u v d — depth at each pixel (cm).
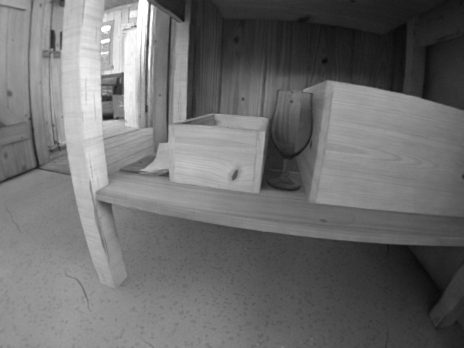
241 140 36.5
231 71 72.3
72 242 55.4
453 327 28.3
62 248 52.1
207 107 77.9
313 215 32.1
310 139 40.8
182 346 32.3
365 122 30.3
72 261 48.3
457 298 26.7
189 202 34.5
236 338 34.6
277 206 34.6
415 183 31.0
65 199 79.2
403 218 31.0
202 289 45.9
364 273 50.0
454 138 26.8
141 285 45.1
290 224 29.7
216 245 61.7
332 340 33.0
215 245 61.7
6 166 87.7
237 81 73.0
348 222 30.2
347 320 37.0
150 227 67.7
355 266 52.9
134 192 36.5
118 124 297.5
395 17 37.0
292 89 69.8
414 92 53.9
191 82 72.4
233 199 36.3
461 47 35.2
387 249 58.9
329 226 29.2
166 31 70.2
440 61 45.3
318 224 29.7
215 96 76.0
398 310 37.0
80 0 24.1
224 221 31.6
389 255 56.0
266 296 44.6
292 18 53.5
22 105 92.7
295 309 41.0
